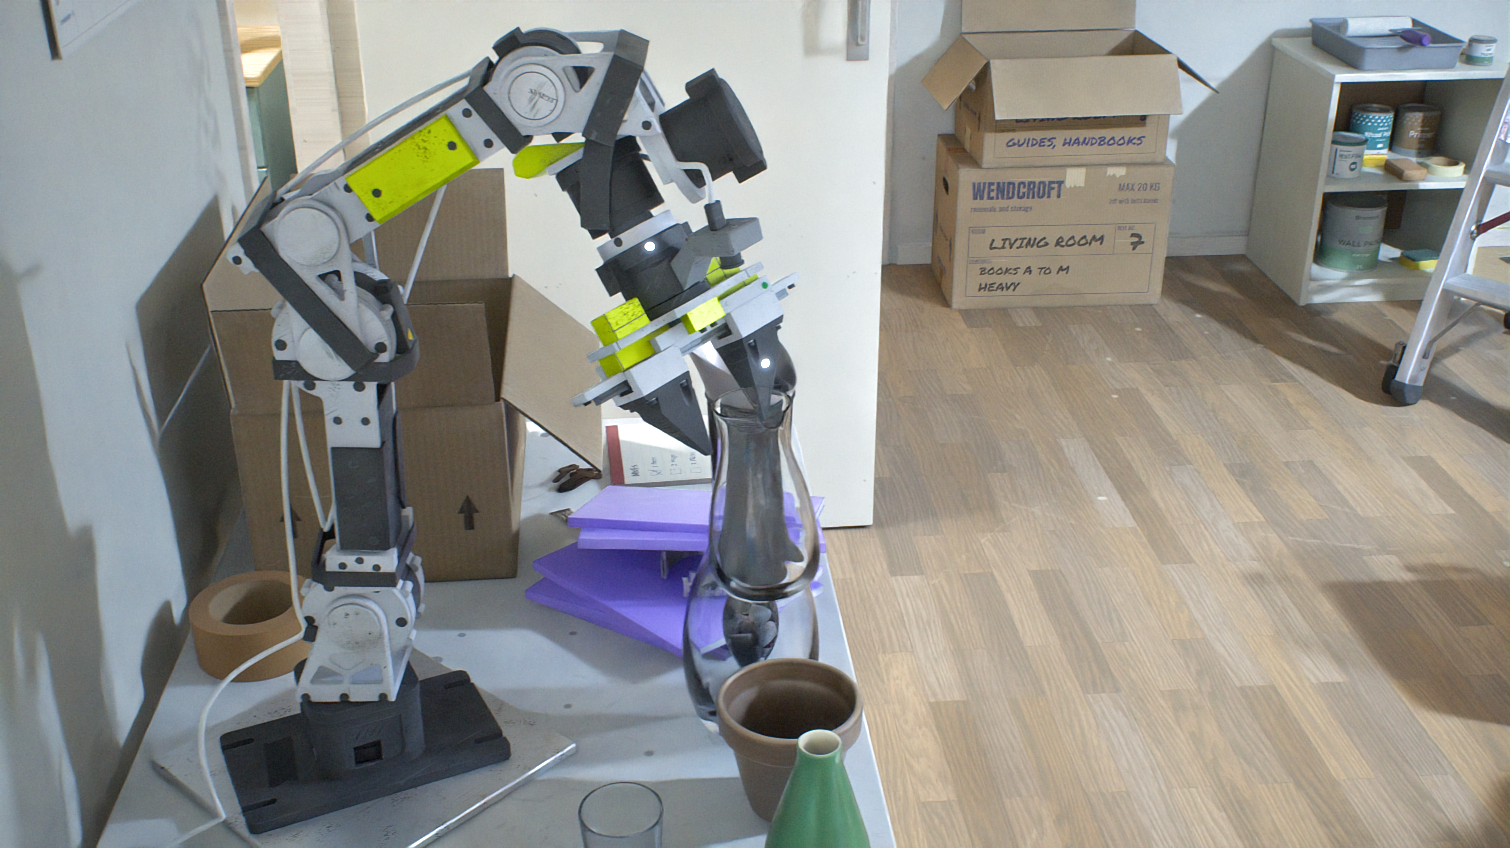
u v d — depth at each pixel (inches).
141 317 57.01
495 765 51.19
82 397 50.67
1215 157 177.17
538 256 112.06
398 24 104.19
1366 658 108.83
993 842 91.99
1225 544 122.71
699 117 42.14
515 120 41.43
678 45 106.90
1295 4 170.54
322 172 44.76
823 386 119.00
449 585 61.79
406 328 45.39
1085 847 91.61
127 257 55.70
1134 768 98.09
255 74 116.44
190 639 58.44
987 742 100.42
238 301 60.58
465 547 61.38
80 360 50.62
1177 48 171.51
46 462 47.41
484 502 60.64
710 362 49.73
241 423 58.28
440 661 57.14
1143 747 99.97
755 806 49.08
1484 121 162.91
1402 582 117.71
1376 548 122.17
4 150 45.14
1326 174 164.81
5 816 43.53
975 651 109.56
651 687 55.68
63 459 48.81
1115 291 166.84
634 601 58.69
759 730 50.42
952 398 146.78
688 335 43.34
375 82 105.61
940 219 171.27
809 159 111.36
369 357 44.08
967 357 155.33
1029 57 168.35
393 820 48.80
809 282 115.30
